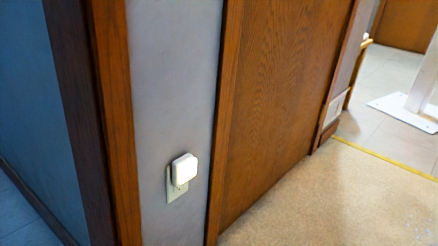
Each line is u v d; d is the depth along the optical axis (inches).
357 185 54.03
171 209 29.72
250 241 41.91
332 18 43.13
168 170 26.61
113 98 18.75
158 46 20.68
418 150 65.73
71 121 21.90
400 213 48.90
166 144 25.33
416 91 78.74
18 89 30.25
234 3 24.29
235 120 32.85
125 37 17.76
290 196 50.23
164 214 29.10
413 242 44.06
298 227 44.73
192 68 24.21
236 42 26.52
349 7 46.63
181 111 25.20
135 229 25.51
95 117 19.04
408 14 132.39
